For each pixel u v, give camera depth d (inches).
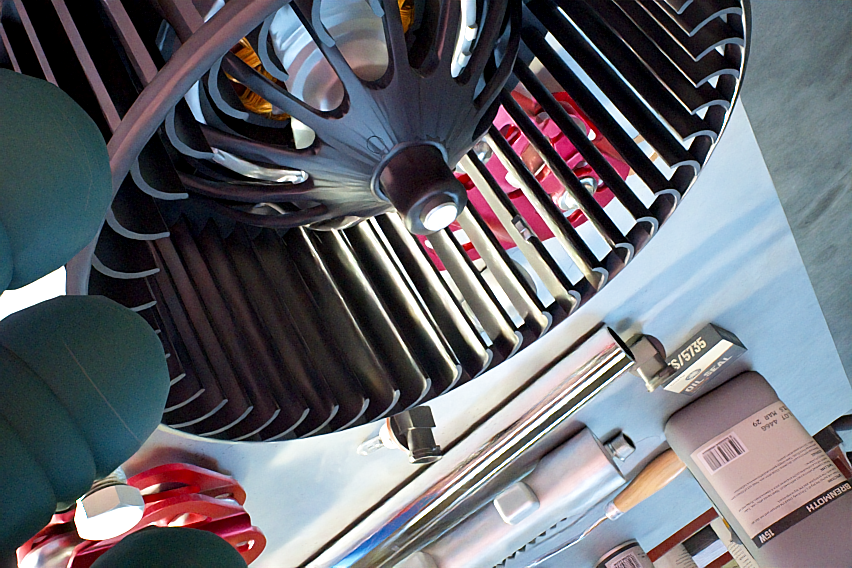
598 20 9.58
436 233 11.16
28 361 2.66
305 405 9.07
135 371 2.79
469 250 17.36
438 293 10.73
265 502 24.38
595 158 9.86
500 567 35.74
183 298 9.30
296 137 9.31
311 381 9.61
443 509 27.04
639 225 9.95
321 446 23.55
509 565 40.10
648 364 27.21
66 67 7.12
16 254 2.26
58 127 2.29
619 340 26.54
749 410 34.63
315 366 9.52
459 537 31.36
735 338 31.40
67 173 2.29
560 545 39.95
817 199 116.44
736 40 7.89
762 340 33.96
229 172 9.71
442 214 7.89
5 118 2.21
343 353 9.78
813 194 114.73
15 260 2.27
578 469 30.52
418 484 27.15
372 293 10.51
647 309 26.94
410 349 9.98
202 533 3.05
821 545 31.93
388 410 9.89
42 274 2.40
